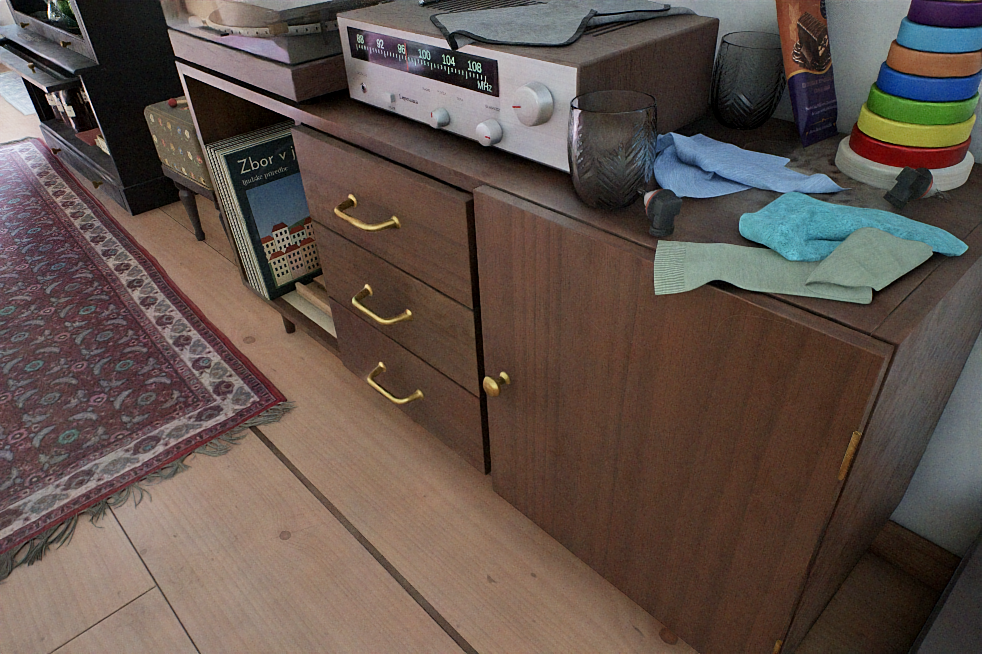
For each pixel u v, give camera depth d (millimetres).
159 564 1096
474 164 786
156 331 1629
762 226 591
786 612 661
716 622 751
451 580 1048
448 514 1152
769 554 643
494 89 749
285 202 1398
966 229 610
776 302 534
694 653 938
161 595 1050
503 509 1155
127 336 1618
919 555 992
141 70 2033
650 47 716
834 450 538
